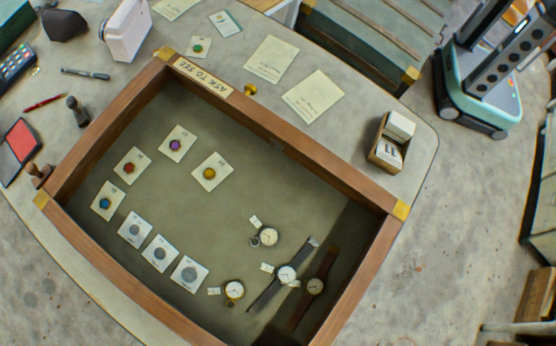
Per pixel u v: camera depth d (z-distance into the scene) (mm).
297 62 767
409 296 1337
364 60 1189
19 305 1103
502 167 1634
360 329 1270
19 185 593
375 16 1175
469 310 1333
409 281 1360
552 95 1988
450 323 1304
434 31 1205
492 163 1631
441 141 1624
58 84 683
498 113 1442
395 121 683
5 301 1092
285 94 732
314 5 1146
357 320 1283
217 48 757
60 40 712
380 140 705
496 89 1491
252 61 752
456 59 1508
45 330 1091
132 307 553
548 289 1191
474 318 1319
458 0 2139
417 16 1221
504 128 1530
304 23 1228
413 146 731
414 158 721
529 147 1729
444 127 1657
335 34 1182
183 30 766
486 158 1635
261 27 793
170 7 788
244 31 783
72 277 552
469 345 1268
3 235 1196
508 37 1050
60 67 699
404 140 705
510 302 1361
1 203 1243
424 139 742
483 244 1458
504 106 1459
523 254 1465
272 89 734
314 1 1152
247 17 800
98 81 697
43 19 664
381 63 1145
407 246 1414
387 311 1306
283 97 728
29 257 1190
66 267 557
